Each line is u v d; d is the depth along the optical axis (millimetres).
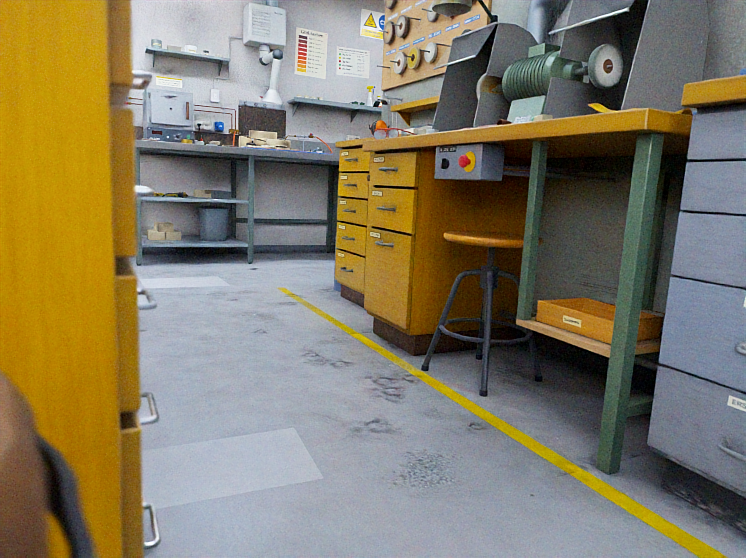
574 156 2036
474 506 1176
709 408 1136
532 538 1077
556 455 1425
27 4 392
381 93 5407
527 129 1474
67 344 440
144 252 4677
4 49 390
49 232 422
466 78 2284
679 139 1309
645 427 1630
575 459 1409
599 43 1742
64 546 466
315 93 5112
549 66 1750
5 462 163
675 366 1200
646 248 1256
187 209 4781
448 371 2043
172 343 2213
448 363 2138
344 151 3102
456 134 1763
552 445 1482
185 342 2235
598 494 1249
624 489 1276
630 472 1357
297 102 4913
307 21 4967
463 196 2171
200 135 4718
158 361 1991
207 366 1964
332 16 5061
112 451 470
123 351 483
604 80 1642
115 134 451
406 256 2136
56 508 263
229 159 4814
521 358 2251
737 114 1068
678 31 1486
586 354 2157
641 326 1419
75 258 432
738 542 1097
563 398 1830
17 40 393
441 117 2262
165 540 1015
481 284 1945
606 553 1043
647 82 1466
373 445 1429
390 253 2252
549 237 2305
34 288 423
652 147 1208
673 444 1210
